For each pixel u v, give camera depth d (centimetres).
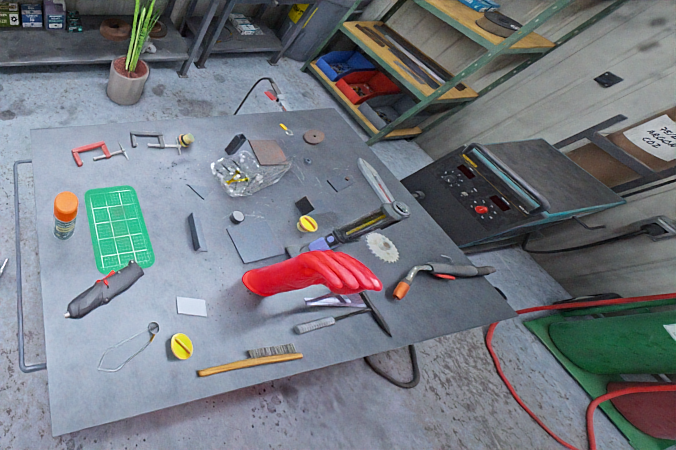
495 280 191.0
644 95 162.7
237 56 313.6
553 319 177.6
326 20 281.7
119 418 68.9
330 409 143.1
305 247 93.9
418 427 142.2
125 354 76.4
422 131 252.8
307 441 135.3
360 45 253.1
